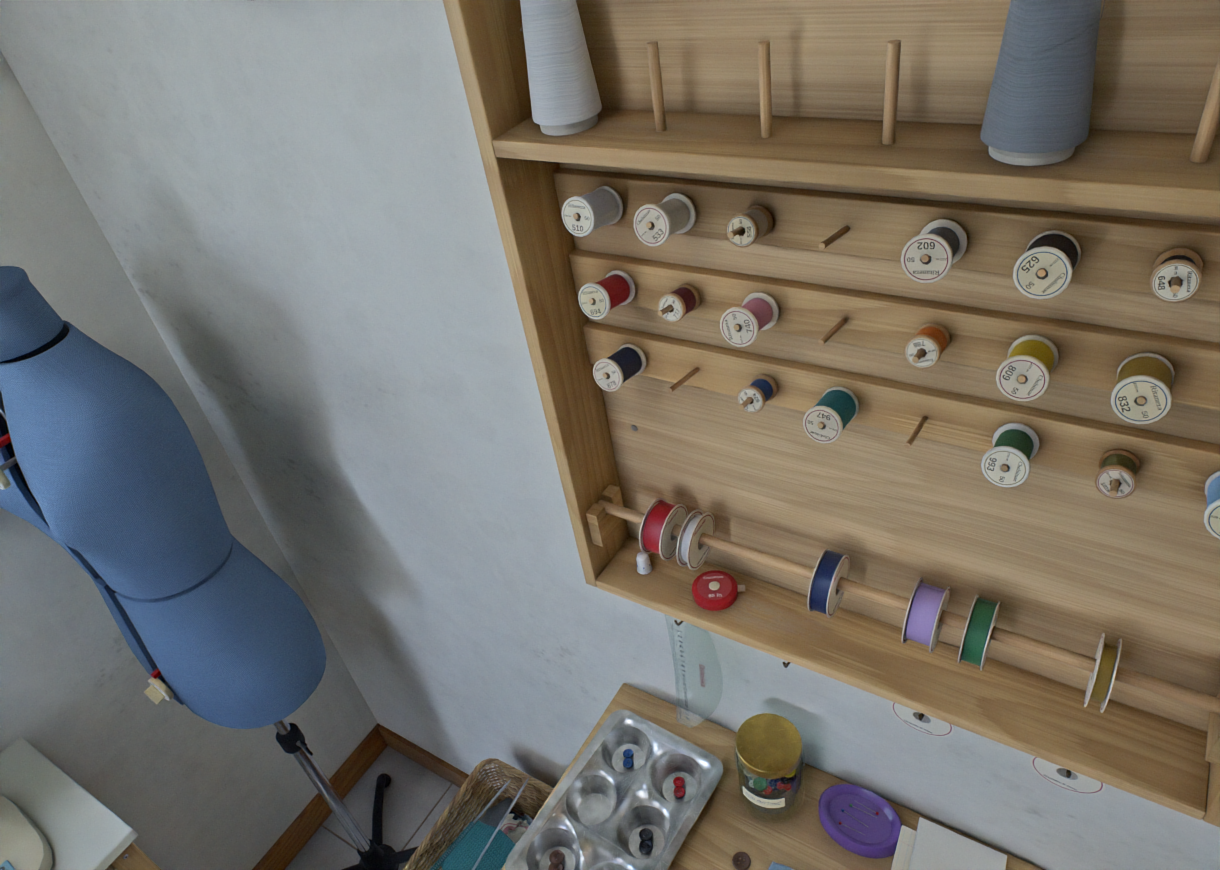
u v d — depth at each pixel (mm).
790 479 803
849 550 818
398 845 1935
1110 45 465
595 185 701
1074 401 602
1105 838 881
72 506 982
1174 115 469
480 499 1158
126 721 1512
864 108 558
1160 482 591
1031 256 499
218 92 928
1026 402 623
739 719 1139
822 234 616
